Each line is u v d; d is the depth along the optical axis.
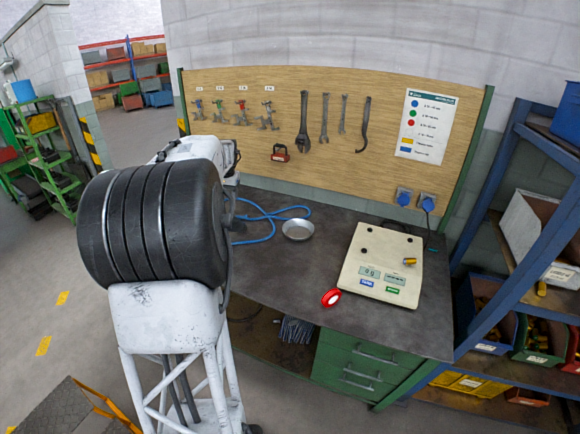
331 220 1.218
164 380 0.189
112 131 6.529
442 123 0.855
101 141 2.287
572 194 0.383
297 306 0.819
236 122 1.264
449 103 0.802
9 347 1.287
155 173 0.192
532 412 0.915
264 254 1.027
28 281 1.838
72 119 2.057
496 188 0.856
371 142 1.035
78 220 0.166
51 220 2.712
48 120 2.037
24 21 1.534
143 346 0.182
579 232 0.572
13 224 2.625
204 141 0.353
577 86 0.455
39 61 1.795
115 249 0.170
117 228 0.169
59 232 2.500
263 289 0.879
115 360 1.369
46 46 1.619
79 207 0.169
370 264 0.876
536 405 0.917
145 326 0.183
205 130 1.380
